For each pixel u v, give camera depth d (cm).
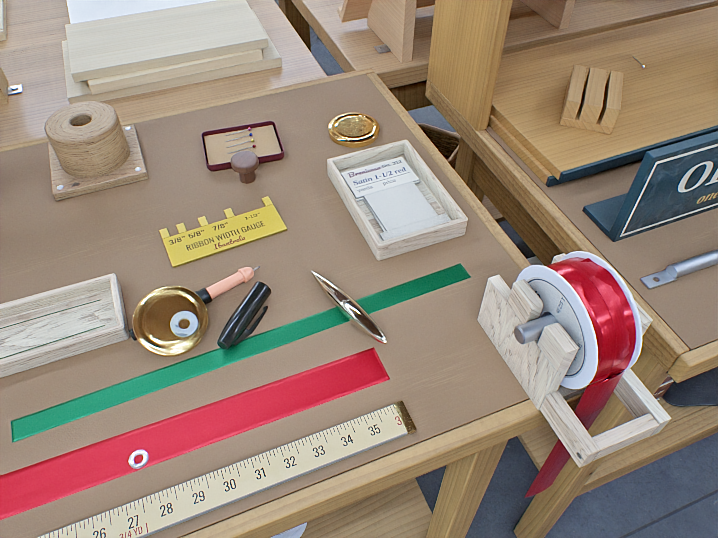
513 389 53.5
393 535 109.5
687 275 68.0
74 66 89.7
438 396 53.0
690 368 60.3
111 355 55.9
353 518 111.6
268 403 52.5
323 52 272.3
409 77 100.5
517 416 51.7
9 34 106.3
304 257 64.4
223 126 80.7
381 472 48.4
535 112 84.7
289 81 95.8
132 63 90.6
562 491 103.9
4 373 54.0
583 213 75.0
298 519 47.7
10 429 50.9
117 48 93.3
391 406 51.8
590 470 98.3
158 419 51.5
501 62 94.1
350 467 48.6
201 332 56.2
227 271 63.0
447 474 82.3
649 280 67.1
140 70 91.9
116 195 71.2
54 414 51.8
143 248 65.3
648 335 64.4
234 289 61.4
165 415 51.8
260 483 47.3
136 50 92.9
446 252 64.9
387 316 59.0
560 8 105.7
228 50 94.8
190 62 93.6
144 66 91.6
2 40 104.8
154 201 70.4
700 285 67.0
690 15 105.1
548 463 59.3
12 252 64.8
